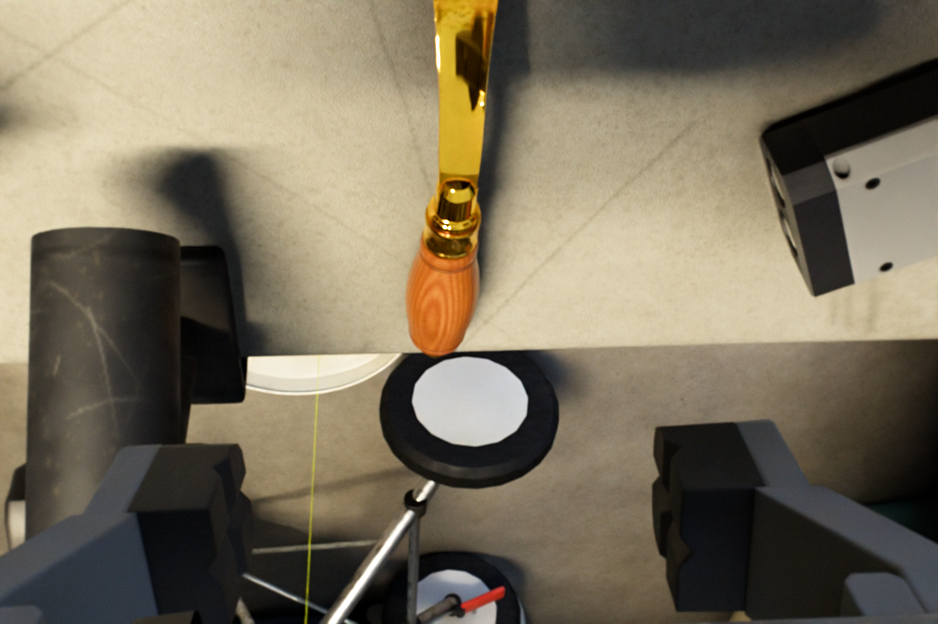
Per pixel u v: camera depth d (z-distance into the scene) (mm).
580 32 312
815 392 1644
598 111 333
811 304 407
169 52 304
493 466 1310
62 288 271
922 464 1819
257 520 1762
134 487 119
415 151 338
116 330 271
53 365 269
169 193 341
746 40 319
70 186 336
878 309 413
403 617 1774
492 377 1418
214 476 121
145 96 314
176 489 118
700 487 114
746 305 405
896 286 404
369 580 1396
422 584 1822
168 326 284
